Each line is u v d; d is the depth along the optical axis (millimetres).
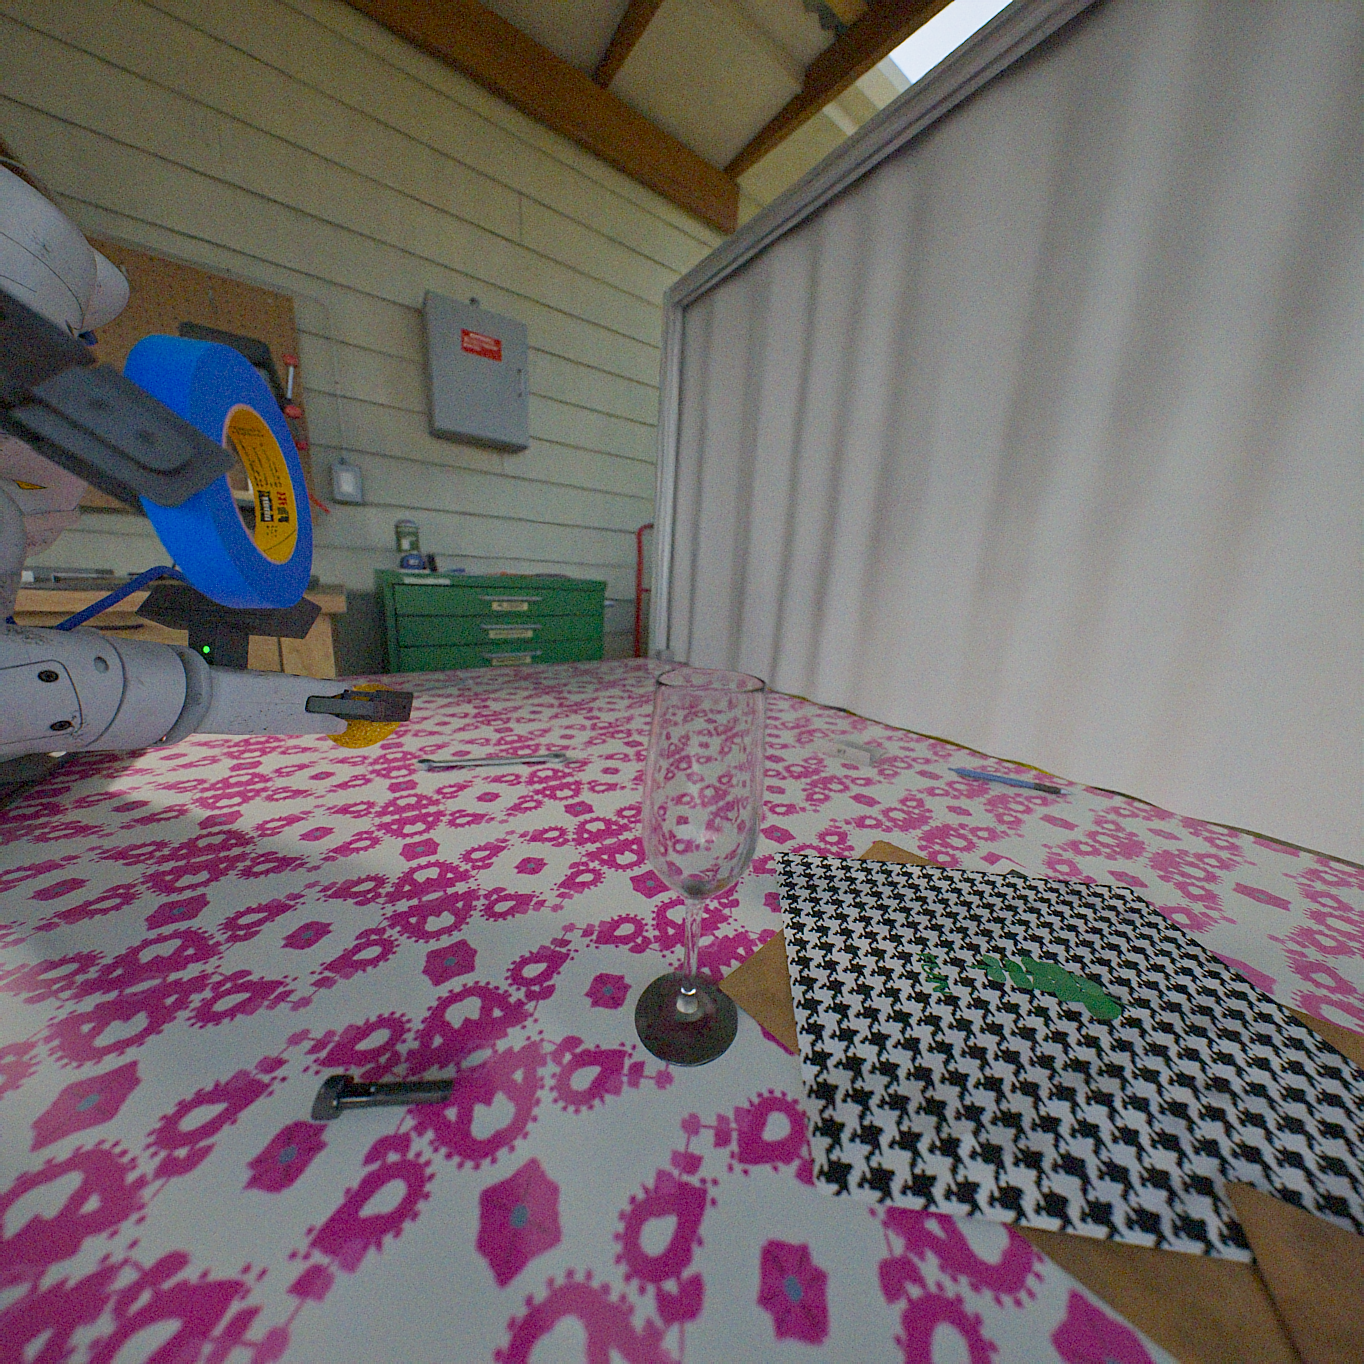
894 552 821
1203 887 412
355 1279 162
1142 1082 240
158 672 281
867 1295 164
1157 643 568
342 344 1411
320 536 1472
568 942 314
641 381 1954
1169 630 559
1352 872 448
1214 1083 241
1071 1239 180
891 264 792
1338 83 439
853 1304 162
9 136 1026
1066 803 566
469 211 1508
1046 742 667
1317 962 331
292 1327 151
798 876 394
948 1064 244
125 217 1139
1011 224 653
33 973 270
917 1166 199
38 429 146
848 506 893
